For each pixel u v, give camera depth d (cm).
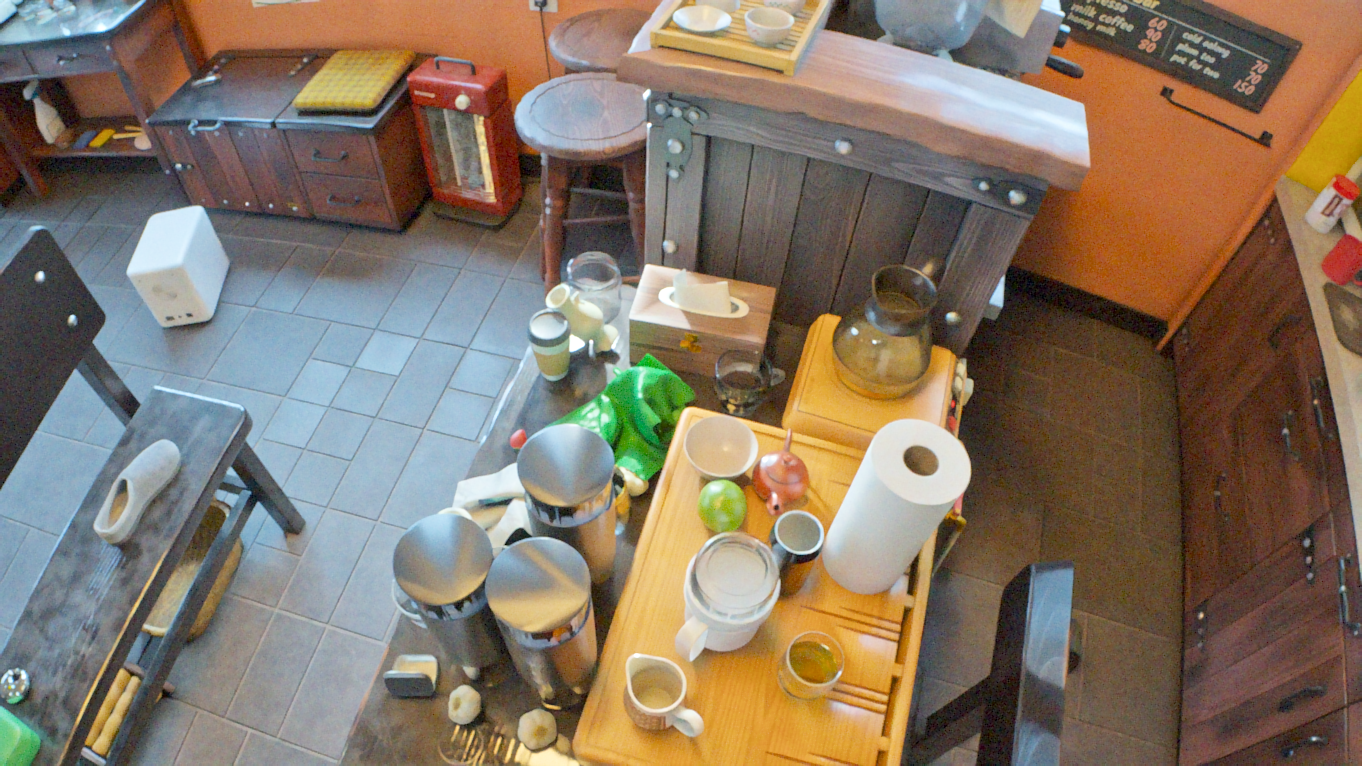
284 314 222.7
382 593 188.0
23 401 123.7
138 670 174.3
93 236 241.0
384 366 214.1
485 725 100.3
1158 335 220.2
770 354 123.4
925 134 87.3
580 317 114.6
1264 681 140.6
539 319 111.9
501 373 213.1
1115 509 200.3
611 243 233.0
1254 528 155.9
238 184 223.2
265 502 179.3
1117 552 195.3
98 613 136.6
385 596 187.7
